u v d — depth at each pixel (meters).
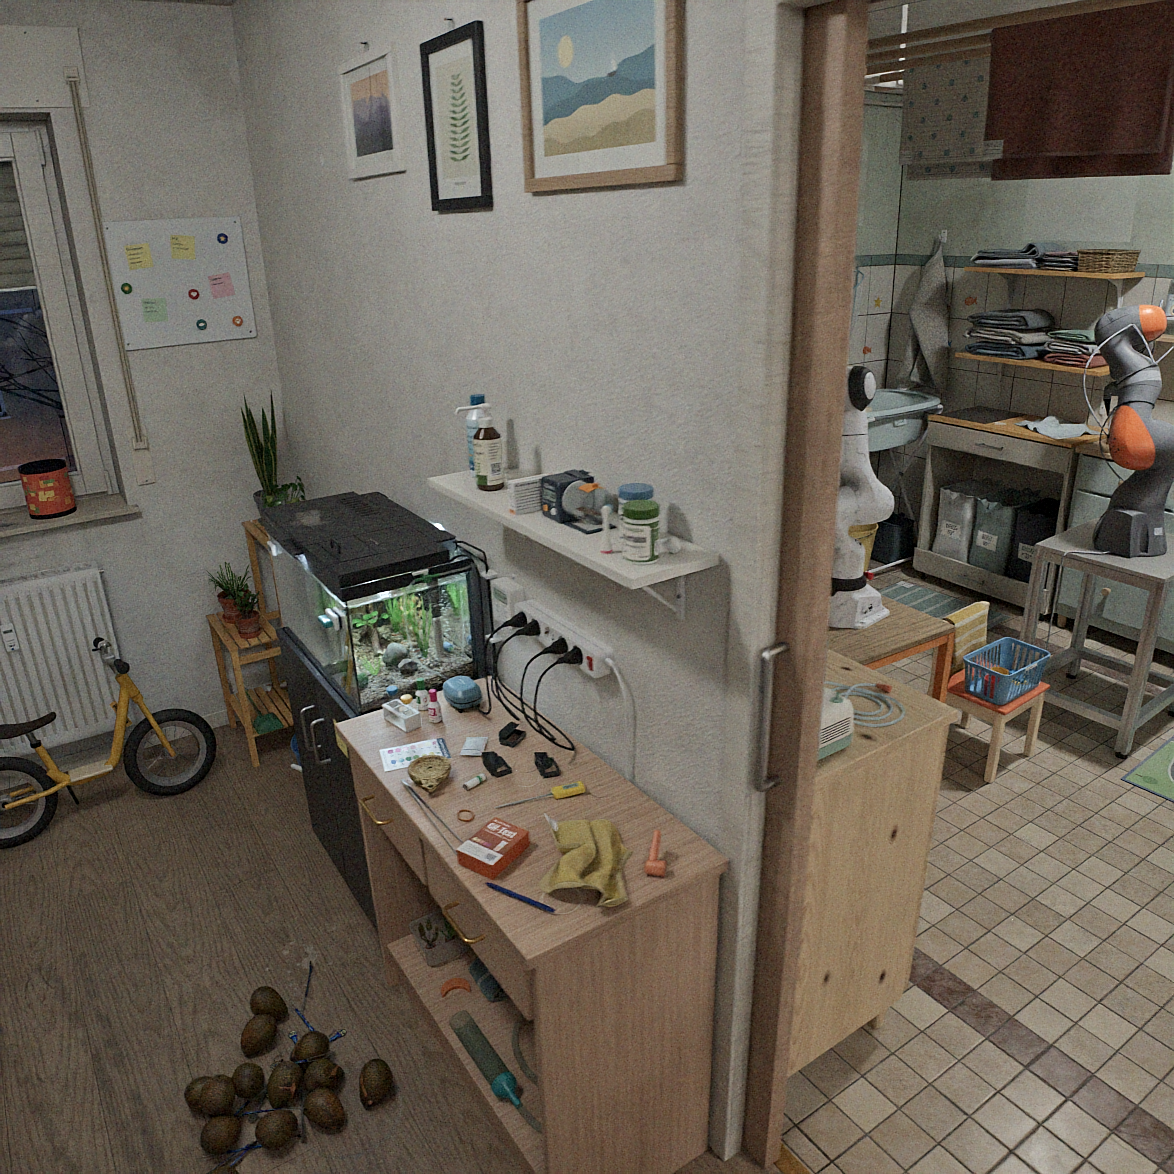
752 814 1.481
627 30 1.273
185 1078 2.001
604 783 1.744
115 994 2.232
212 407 3.121
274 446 3.143
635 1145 1.668
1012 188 4.165
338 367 2.658
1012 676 2.853
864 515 2.430
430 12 1.739
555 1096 1.488
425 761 1.787
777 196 1.127
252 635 3.088
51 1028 2.129
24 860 2.729
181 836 2.836
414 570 1.996
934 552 4.596
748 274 1.184
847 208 1.114
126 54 2.660
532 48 1.475
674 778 1.641
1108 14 1.643
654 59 1.242
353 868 2.398
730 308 1.245
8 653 2.881
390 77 1.912
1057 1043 2.022
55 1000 2.212
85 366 3.033
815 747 1.415
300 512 2.327
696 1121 1.762
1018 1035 2.050
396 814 1.777
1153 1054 1.976
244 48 2.747
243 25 2.708
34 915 2.500
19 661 2.903
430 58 1.769
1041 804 2.868
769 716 1.428
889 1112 1.883
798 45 1.075
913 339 4.711
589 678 1.820
